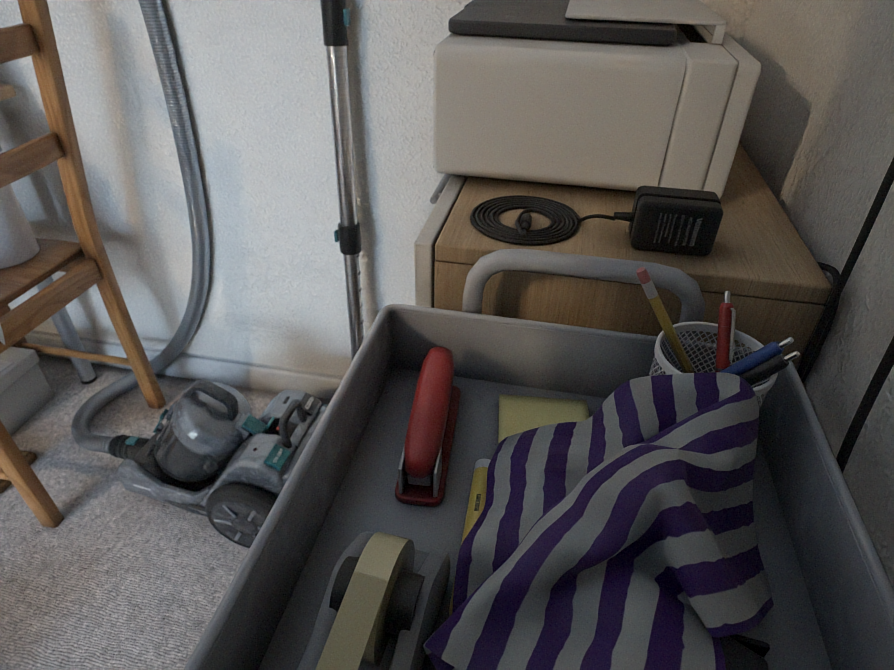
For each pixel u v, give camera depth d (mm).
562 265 460
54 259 1190
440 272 532
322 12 948
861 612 314
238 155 1182
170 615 1053
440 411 434
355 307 1250
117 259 1408
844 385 470
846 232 500
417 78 1024
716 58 526
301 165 1166
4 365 1381
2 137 1272
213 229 1300
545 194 611
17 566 1126
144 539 1179
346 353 1435
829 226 533
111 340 1581
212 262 1355
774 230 550
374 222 1208
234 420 1151
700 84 530
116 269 1428
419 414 430
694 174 577
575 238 529
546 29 578
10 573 1114
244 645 307
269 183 1204
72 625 1036
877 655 296
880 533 399
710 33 648
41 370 1532
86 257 1235
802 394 423
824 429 493
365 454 461
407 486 427
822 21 609
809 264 496
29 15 954
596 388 516
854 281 477
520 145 595
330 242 1258
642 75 535
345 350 1430
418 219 1183
